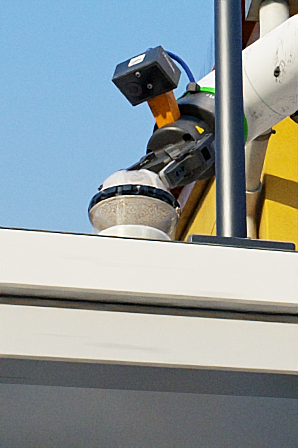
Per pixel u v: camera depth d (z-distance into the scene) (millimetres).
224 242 634
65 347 577
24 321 579
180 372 591
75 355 576
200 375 596
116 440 753
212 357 593
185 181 1376
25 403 697
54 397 692
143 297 595
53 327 581
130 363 581
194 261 611
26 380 590
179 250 613
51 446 755
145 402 705
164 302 601
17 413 709
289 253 629
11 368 578
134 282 596
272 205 3015
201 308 608
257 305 609
